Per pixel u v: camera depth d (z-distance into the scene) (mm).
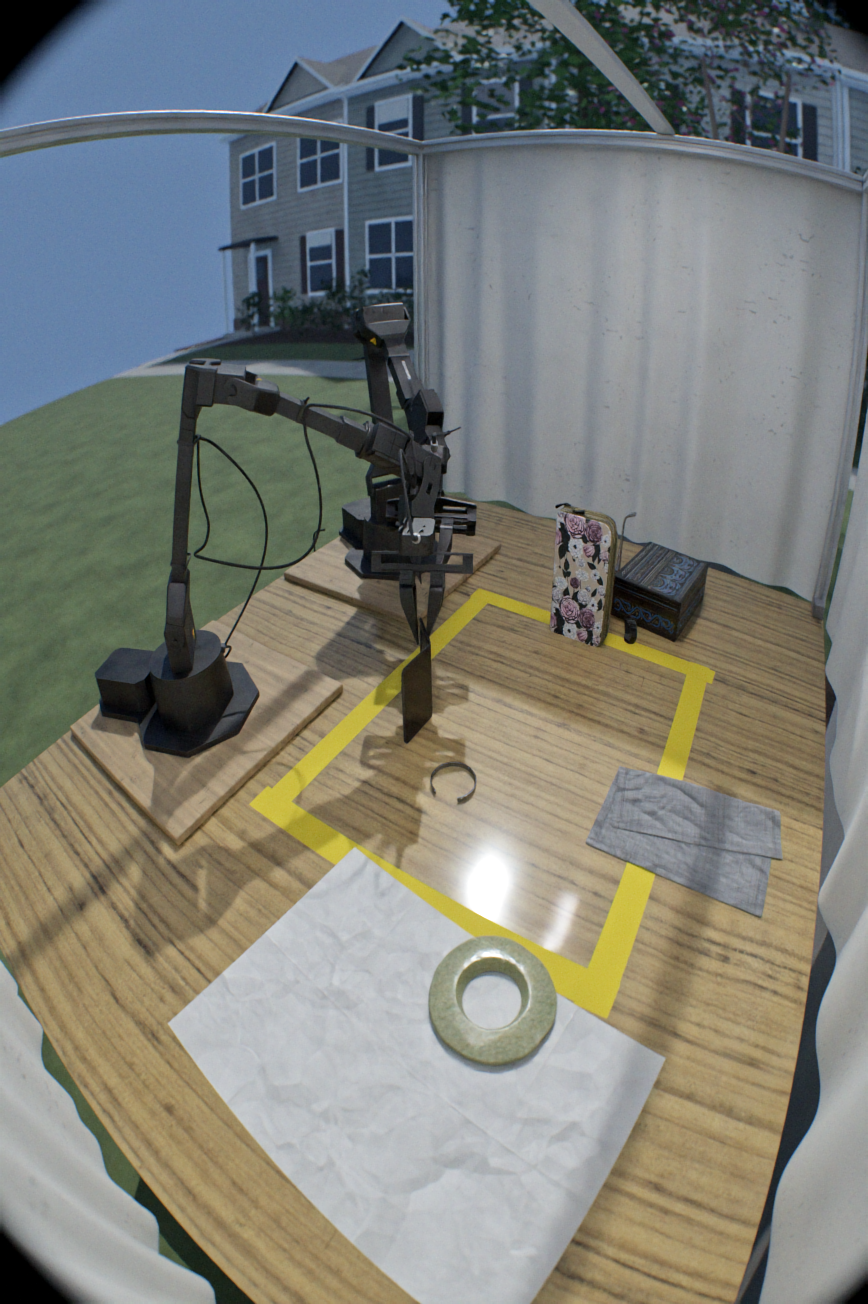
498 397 1457
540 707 907
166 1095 437
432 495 831
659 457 1292
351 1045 505
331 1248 351
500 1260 348
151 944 568
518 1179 405
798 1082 826
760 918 596
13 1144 192
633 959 575
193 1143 406
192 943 577
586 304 1237
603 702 916
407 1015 533
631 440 1316
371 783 784
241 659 982
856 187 748
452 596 1172
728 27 2696
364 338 1113
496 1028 522
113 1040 469
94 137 571
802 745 821
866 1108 271
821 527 1113
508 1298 321
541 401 1372
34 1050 419
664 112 4245
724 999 524
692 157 952
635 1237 353
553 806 751
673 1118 434
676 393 1209
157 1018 500
